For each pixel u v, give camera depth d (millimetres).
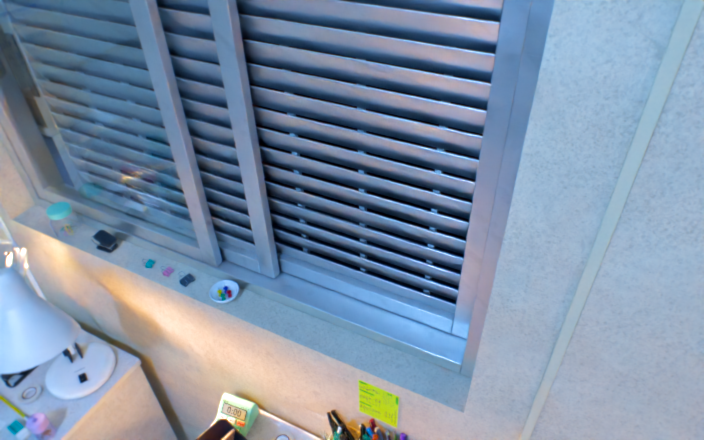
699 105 377
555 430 682
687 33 349
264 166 808
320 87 675
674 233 444
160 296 1002
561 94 419
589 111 417
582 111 419
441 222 716
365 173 758
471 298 768
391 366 822
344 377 856
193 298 941
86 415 1074
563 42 395
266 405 1078
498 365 656
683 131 393
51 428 1046
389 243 792
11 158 1090
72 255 1087
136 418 1234
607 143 425
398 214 751
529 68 480
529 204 495
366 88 636
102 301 1163
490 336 631
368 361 830
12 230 1165
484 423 748
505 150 542
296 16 634
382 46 598
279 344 892
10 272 763
